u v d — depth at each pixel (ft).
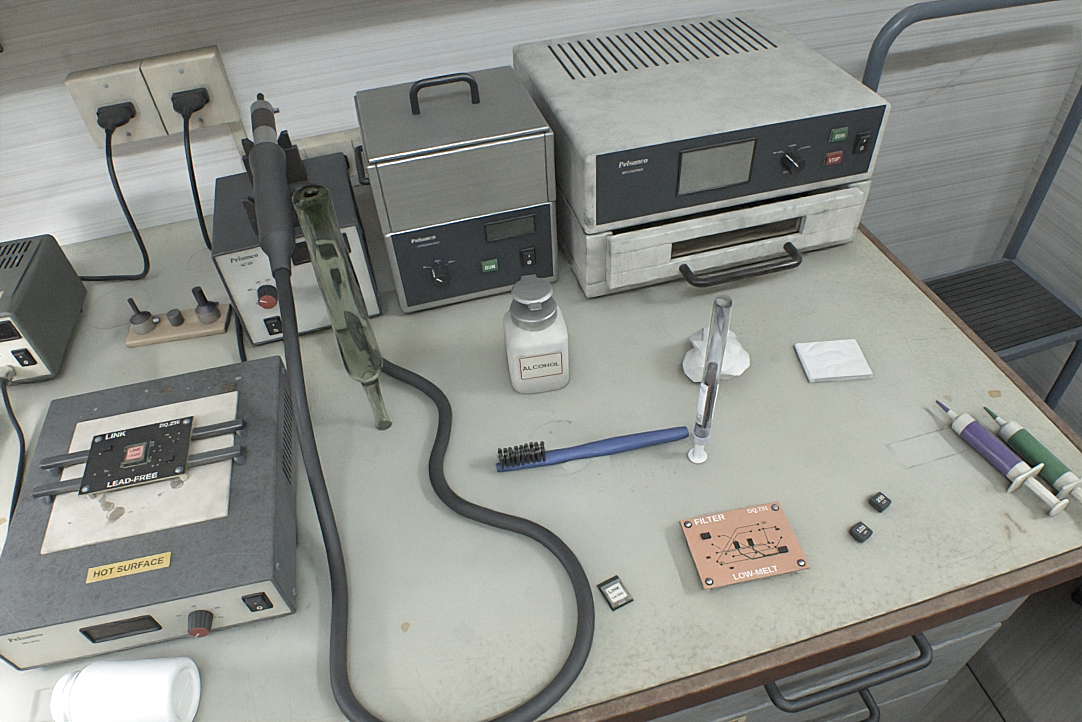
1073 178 3.980
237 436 1.910
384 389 2.287
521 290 2.049
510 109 2.261
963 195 4.235
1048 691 3.854
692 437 1.959
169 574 1.623
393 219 2.232
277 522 1.736
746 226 2.380
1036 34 3.559
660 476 1.988
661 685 1.589
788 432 2.068
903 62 3.482
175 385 2.062
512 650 1.665
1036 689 3.868
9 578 1.634
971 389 2.137
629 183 2.207
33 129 2.675
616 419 2.142
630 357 2.322
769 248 2.476
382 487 2.018
